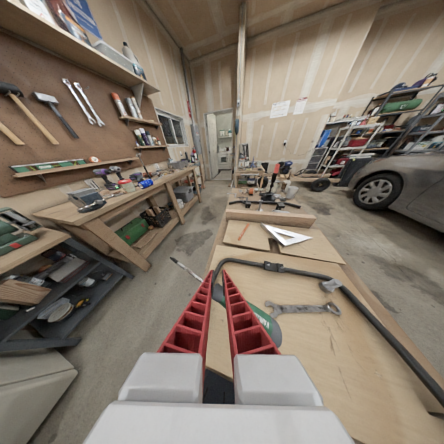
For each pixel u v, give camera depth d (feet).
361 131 8.625
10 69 2.103
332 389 0.629
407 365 0.669
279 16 5.582
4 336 1.681
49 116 2.575
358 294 0.991
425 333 2.163
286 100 7.800
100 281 3.248
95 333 2.625
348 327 0.827
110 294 3.357
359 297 0.972
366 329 0.810
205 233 5.369
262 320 0.338
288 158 10.068
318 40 6.037
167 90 6.177
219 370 0.721
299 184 9.754
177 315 2.787
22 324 1.796
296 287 1.087
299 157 9.790
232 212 2.091
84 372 2.146
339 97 7.858
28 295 1.956
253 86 7.789
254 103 8.337
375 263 3.407
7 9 1.800
